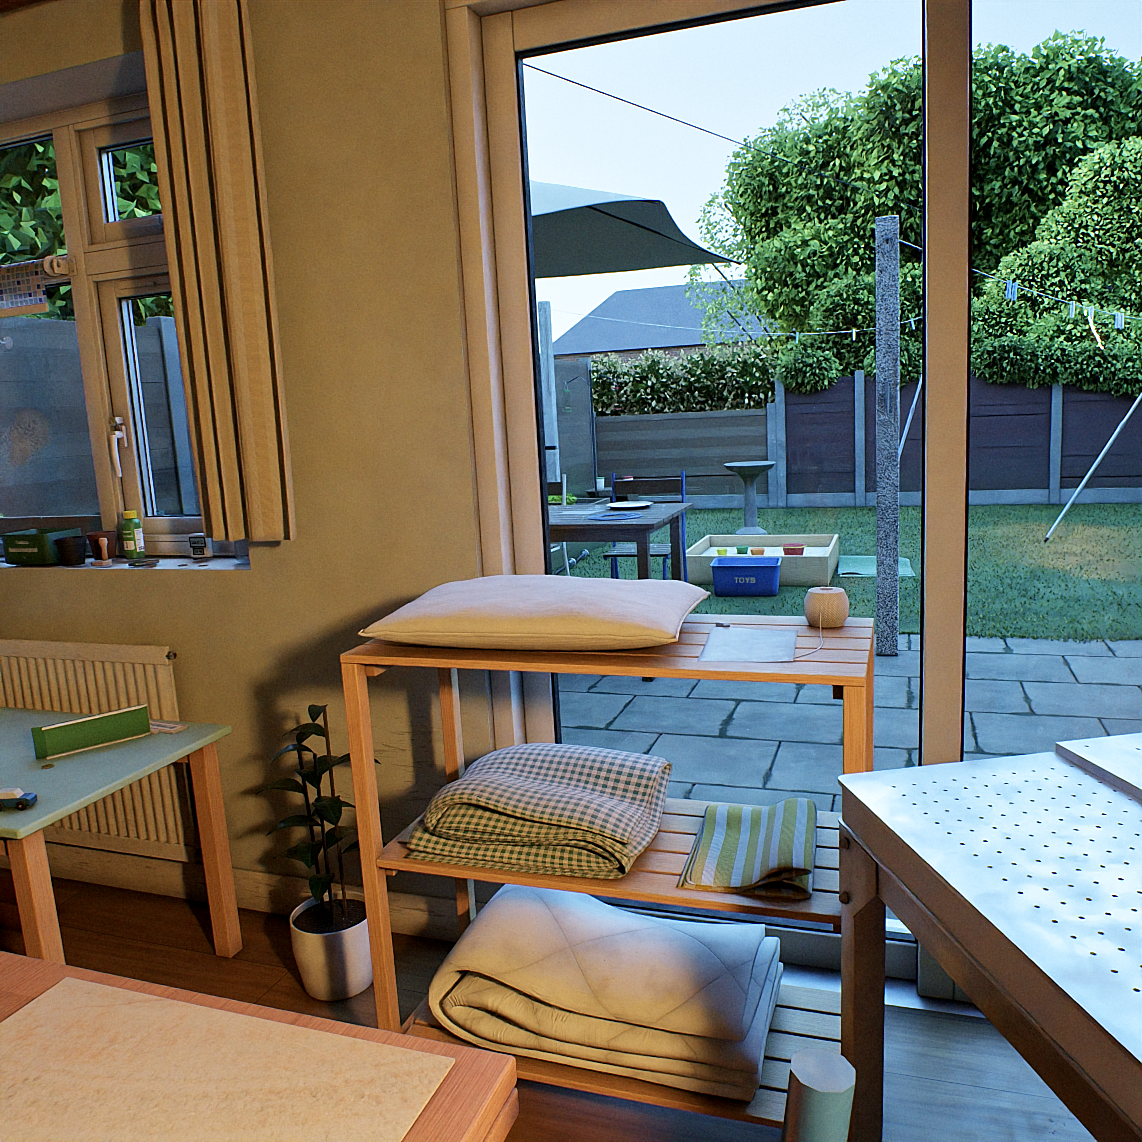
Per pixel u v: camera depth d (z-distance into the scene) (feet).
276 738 7.638
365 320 6.708
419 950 7.290
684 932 5.572
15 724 7.446
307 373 6.941
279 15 6.511
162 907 8.135
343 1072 2.332
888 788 3.551
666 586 5.274
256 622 7.498
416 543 6.890
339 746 7.443
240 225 6.430
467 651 5.038
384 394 6.762
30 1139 2.143
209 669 7.743
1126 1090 2.099
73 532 8.590
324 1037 2.471
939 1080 5.580
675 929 5.649
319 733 6.651
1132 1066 2.074
